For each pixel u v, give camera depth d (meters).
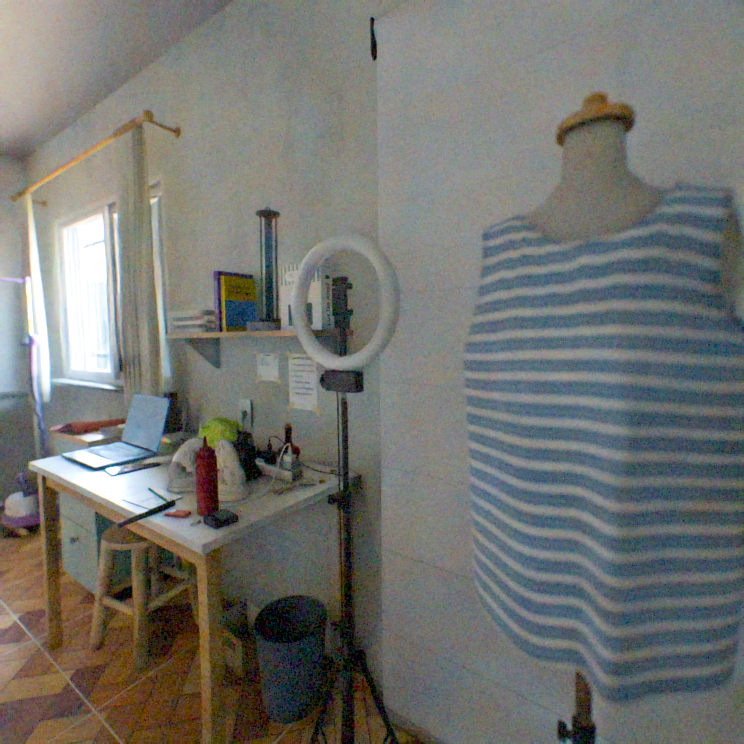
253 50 1.613
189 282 1.968
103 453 1.647
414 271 1.119
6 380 3.062
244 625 1.706
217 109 1.765
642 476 0.463
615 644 0.464
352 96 1.356
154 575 1.839
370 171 1.333
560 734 0.651
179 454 1.273
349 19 1.343
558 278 0.516
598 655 0.477
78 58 2.004
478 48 0.986
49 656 1.617
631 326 0.457
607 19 0.834
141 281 1.885
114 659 1.590
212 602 0.986
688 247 0.458
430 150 1.071
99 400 2.635
